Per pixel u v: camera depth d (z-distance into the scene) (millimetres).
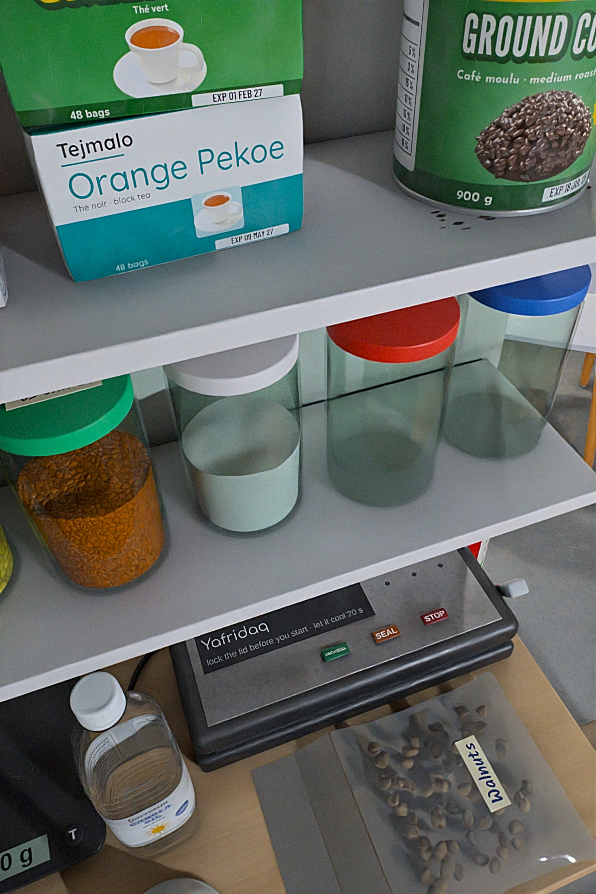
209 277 359
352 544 544
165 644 500
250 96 324
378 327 466
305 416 657
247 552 542
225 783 704
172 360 334
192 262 371
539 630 1807
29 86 297
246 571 529
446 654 724
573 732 731
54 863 640
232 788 701
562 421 2392
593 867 641
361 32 458
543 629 1809
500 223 393
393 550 539
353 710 728
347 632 739
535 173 382
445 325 466
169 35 297
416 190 416
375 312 359
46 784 692
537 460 605
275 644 731
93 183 327
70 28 286
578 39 336
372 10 451
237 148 345
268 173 361
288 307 337
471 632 735
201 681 703
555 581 1916
